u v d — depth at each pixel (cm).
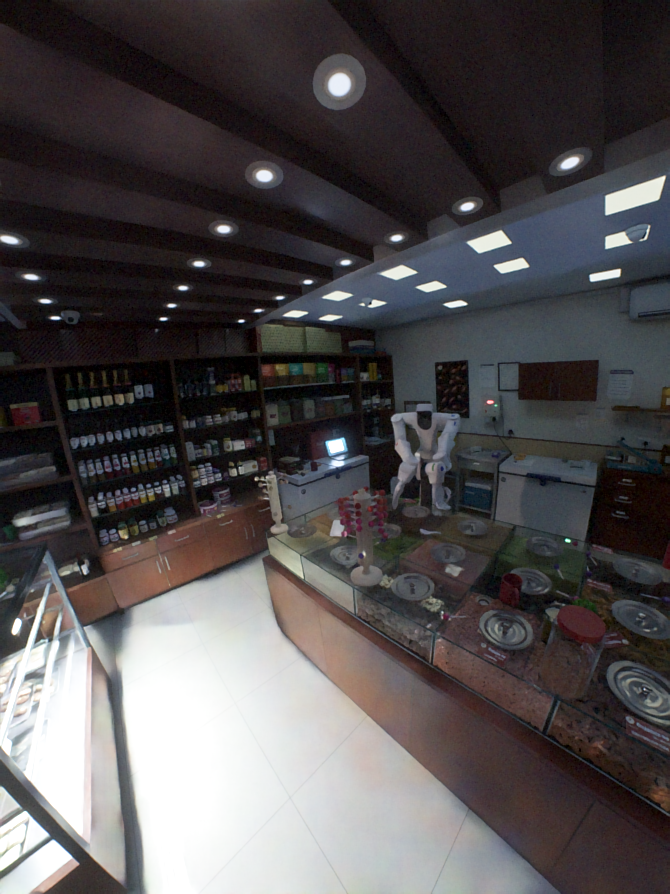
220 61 50.2
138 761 108.9
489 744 74.0
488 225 116.9
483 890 67.5
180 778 103.5
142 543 219.4
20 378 176.2
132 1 37.3
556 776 58.7
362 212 107.1
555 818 60.3
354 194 95.5
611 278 201.9
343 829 86.7
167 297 181.5
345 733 124.1
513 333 304.4
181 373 265.8
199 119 56.5
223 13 36.6
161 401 231.5
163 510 267.0
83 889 57.0
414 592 114.2
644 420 227.9
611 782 52.6
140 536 225.1
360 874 74.3
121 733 120.8
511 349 310.7
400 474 178.9
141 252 114.0
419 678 92.8
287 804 95.3
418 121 62.6
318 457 380.4
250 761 111.8
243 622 207.3
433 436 214.1
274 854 80.1
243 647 182.8
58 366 173.1
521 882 67.8
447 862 75.1
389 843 81.7
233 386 280.1
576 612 63.2
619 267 178.9
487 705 77.6
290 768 109.0
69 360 190.7
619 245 145.5
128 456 239.8
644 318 204.1
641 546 213.9
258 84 56.8
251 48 42.7
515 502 283.3
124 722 126.5
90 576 196.3
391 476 447.4
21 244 87.2
